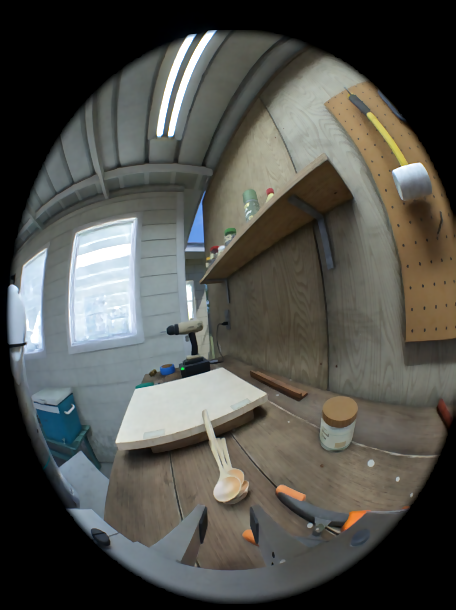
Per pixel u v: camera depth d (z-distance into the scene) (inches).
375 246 8.71
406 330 6.09
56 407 11.87
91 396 30.29
